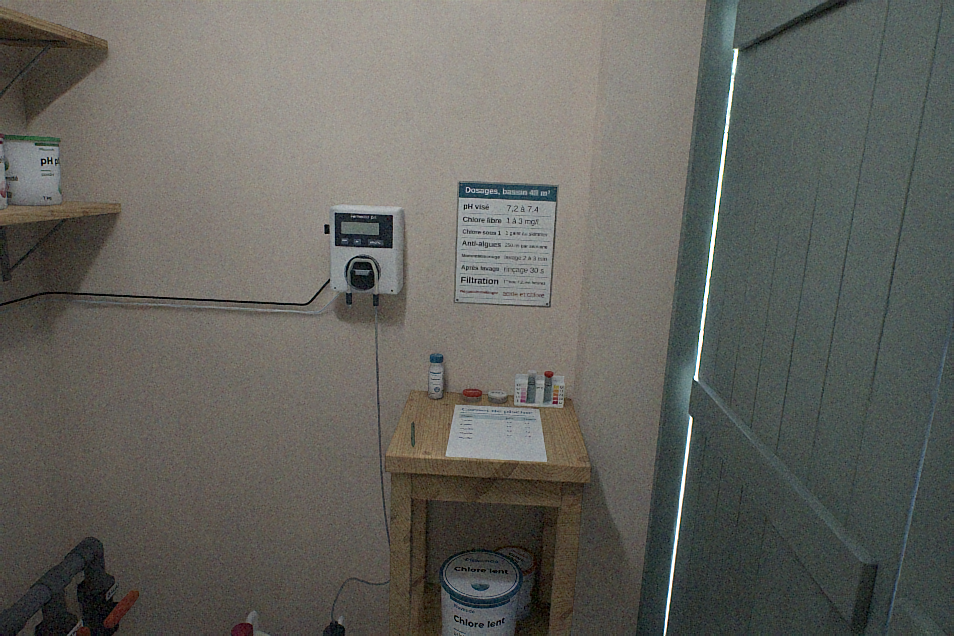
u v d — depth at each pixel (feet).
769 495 3.364
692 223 4.615
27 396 5.392
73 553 5.390
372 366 5.582
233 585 6.117
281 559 6.036
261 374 5.637
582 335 5.172
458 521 5.879
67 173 5.312
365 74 5.053
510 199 5.213
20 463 5.349
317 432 5.738
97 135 5.235
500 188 5.196
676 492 5.079
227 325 5.550
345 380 5.620
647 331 4.919
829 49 3.095
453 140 5.138
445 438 4.635
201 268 5.447
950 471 2.151
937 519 2.201
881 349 2.565
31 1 5.027
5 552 5.229
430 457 4.333
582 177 5.164
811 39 3.283
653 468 5.165
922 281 2.338
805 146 3.292
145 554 6.079
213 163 5.250
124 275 5.486
